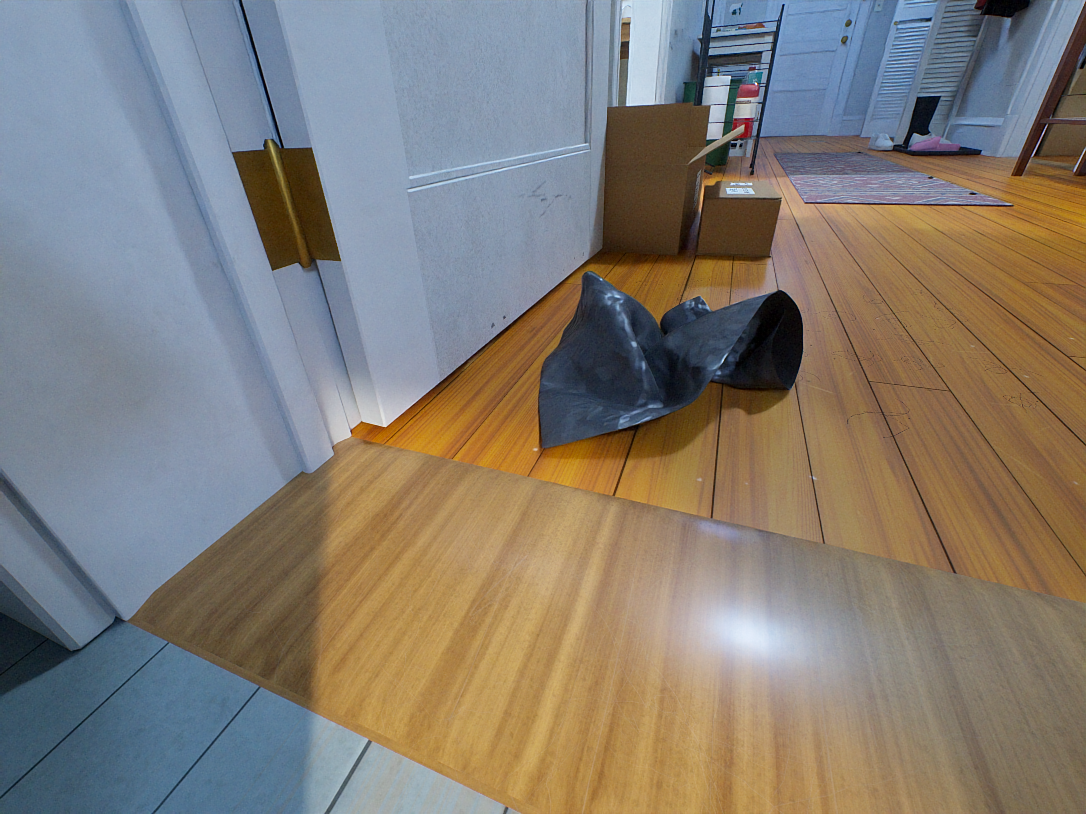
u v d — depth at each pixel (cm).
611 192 111.0
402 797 23.8
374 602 33.0
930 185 188.9
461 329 61.7
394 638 30.6
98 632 31.9
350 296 43.1
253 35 33.9
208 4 31.8
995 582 33.1
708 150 107.7
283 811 23.5
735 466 45.0
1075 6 237.5
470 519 39.5
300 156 37.5
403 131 46.9
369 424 53.8
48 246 26.1
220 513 38.5
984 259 100.2
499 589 33.5
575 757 24.5
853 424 50.2
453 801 23.6
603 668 28.4
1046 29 249.4
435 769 24.8
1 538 26.6
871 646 28.9
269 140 37.2
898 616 30.5
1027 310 75.2
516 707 26.7
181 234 32.4
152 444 32.8
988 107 299.3
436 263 54.1
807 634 29.7
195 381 34.9
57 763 25.7
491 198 63.0
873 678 27.3
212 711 27.7
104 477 30.4
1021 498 39.9
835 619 30.5
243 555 37.1
